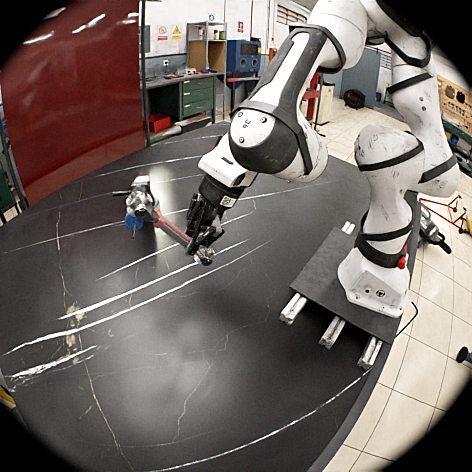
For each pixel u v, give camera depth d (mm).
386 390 993
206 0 2856
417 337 1218
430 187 363
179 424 374
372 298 545
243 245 748
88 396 388
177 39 3009
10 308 509
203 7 2922
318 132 3958
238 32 3817
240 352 503
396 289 495
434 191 366
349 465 692
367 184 1075
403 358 1128
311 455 315
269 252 729
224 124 1596
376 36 312
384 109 7717
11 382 349
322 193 982
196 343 516
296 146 295
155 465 297
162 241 750
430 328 1250
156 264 682
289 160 307
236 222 826
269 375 461
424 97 305
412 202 992
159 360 478
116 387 417
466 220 2186
